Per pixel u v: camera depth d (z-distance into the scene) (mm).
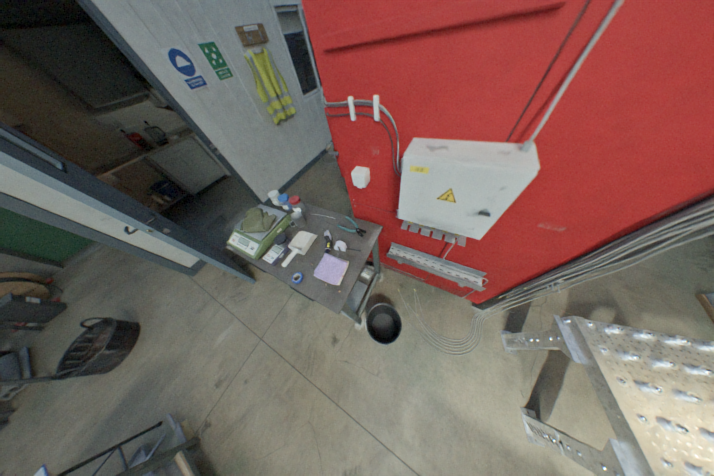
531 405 993
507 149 440
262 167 2377
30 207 1070
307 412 1120
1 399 1405
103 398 1351
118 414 1270
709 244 1376
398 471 920
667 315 1147
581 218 516
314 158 3229
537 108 386
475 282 955
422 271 1303
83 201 782
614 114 343
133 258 2362
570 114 370
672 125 322
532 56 336
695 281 1240
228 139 1914
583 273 656
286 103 2340
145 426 1203
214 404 1220
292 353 1346
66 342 1710
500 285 973
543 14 297
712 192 361
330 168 3090
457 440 955
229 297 1746
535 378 1058
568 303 1274
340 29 438
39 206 1105
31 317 1800
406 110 512
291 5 2130
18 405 1414
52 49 1816
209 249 1659
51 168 791
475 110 438
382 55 440
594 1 270
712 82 276
